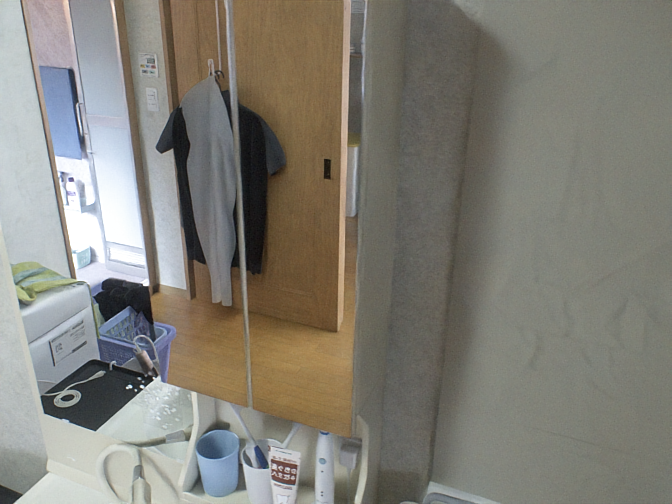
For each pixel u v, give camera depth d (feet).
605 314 2.417
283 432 3.352
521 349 2.611
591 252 2.345
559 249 2.389
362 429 2.907
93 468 4.208
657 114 2.087
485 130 2.330
